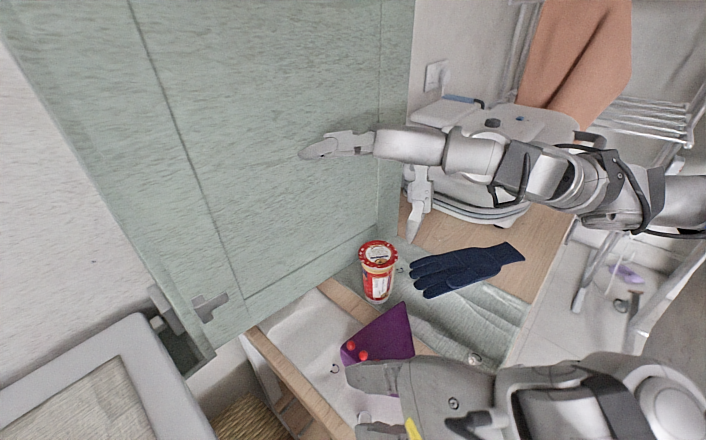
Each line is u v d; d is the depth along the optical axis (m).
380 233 0.644
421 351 0.480
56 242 0.417
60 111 0.267
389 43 0.432
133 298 0.529
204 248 0.382
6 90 0.333
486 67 1.371
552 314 1.480
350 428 0.396
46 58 0.225
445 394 0.226
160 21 0.260
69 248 0.431
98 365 0.425
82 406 0.379
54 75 0.256
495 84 1.546
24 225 0.386
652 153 1.496
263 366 0.824
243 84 0.328
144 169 0.299
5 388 0.404
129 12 0.243
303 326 0.521
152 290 0.523
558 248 0.667
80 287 0.460
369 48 0.417
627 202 0.315
